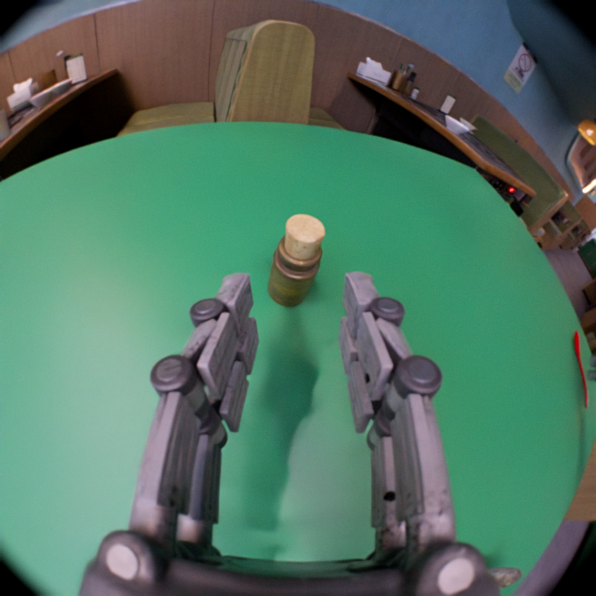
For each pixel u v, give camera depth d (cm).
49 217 18.4
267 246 21.8
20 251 15.3
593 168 222.9
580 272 306.1
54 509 6.5
